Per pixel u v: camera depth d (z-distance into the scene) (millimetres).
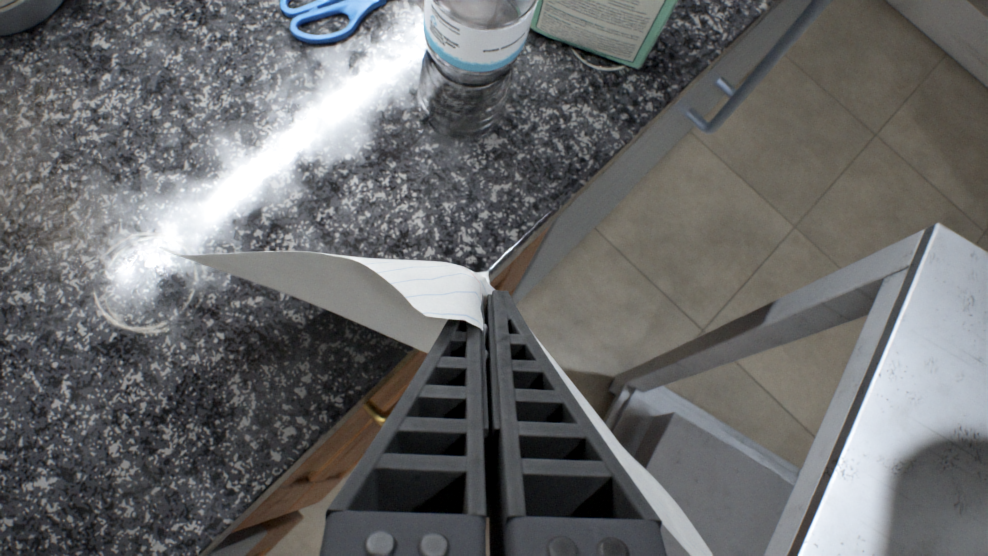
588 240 1467
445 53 389
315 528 1265
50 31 487
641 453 1173
